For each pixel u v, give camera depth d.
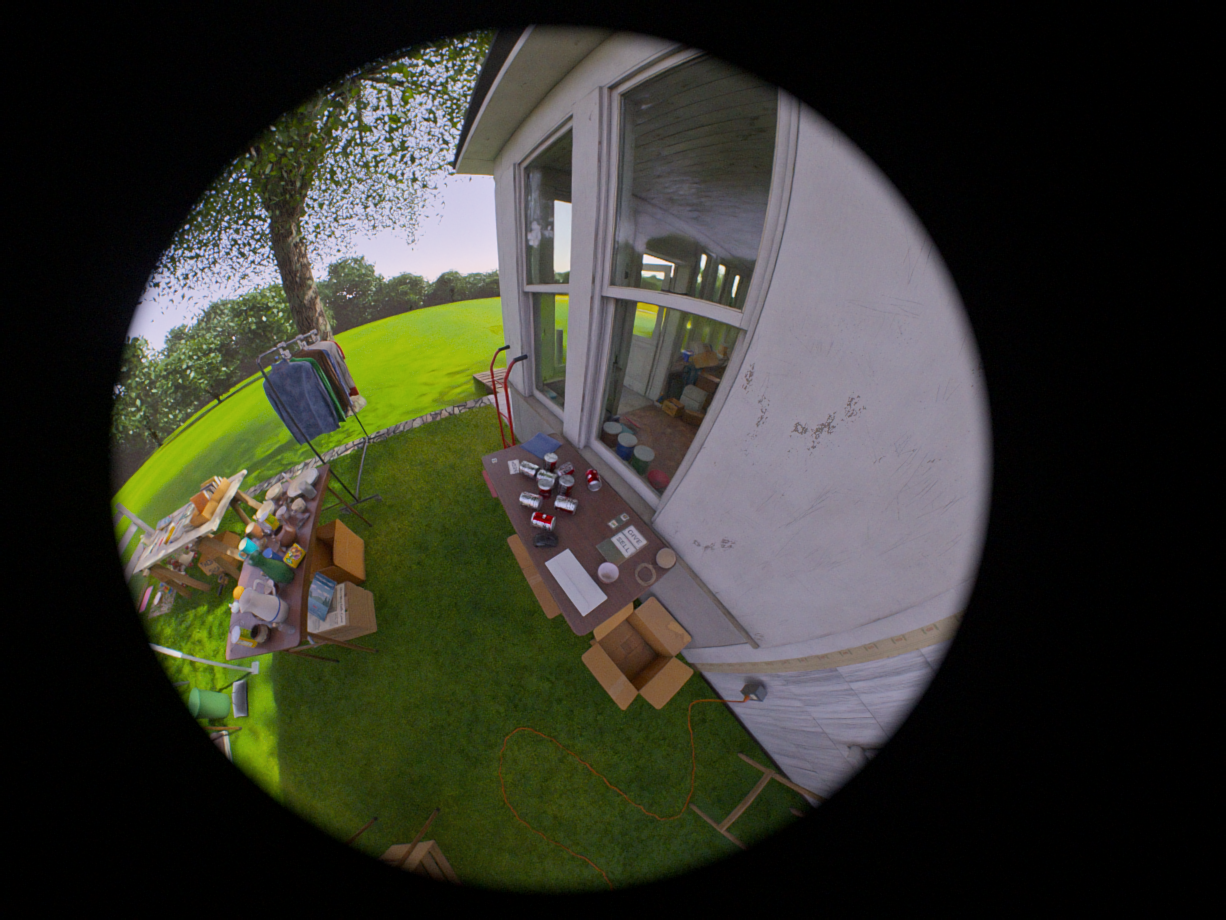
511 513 0.939
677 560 0.803
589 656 0.826
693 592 0.789
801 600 0.346
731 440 0.488
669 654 0.846
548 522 0.836
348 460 2.225
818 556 0.308
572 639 1.089
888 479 0.157
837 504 0.263
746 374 0.394
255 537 0.633
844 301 0.151
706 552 0.665
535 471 1.051
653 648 0.981
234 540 1.009
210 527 0.586
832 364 0.217
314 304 2.457
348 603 0.892
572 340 0.950
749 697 0.463
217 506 0.726
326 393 1.203
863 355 0.158
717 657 0.692
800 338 0.255
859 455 0.209
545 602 1.252
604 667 0.791
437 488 1.934
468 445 2.418
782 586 0.404
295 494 0.885
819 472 0.295
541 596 1.281
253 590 0.358
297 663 0.650
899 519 0.134
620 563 0.767
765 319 0.302
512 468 1.139
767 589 0.451
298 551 0.634
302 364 0.971
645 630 0.986
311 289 2.260
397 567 1.356
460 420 2.792
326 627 0.747
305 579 0.622
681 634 0.870
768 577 0.448
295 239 1.452
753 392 0.394
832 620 0.252
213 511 0.675
